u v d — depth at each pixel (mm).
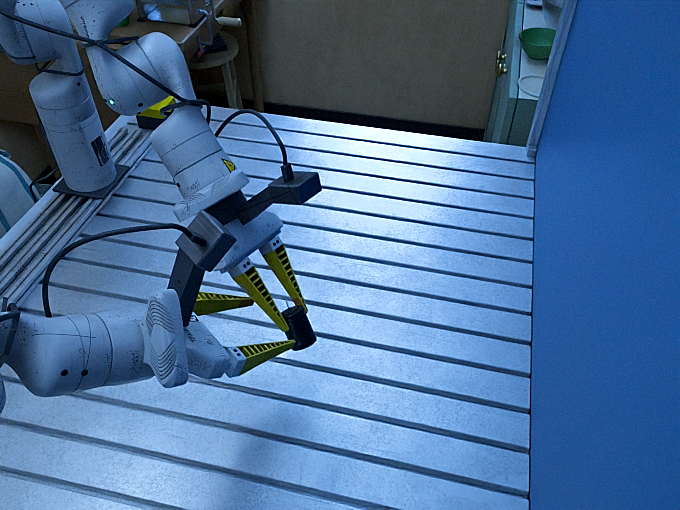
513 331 935
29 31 931
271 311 755
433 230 1103
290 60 2732
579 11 1024
